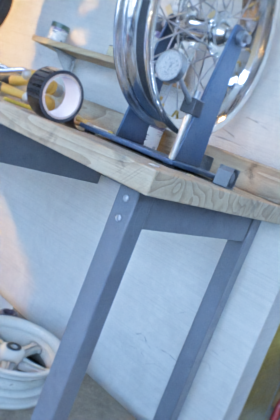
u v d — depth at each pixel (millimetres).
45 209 1686
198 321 1157
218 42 954
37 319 1646
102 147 726
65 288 1582
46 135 807
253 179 1192
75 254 1572
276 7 1076
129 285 1422
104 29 1605
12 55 1900
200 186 764
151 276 1377
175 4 1433
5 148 1129
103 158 721
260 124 1225
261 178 1180
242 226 1075
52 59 1751
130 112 1041
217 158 1260
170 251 1347
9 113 875
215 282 1140
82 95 912
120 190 759
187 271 1306
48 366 1286
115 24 865
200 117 947
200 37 974
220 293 1130
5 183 1840
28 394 1160
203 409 1235
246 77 1140
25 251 1725
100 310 778
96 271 771
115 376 1416
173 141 1352
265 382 1561
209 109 959
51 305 1613
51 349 1320
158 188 680
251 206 937
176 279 1325
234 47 940
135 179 679
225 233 1024
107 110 1522
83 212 1571
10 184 1821
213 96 952
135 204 740
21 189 1778
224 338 1220
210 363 1236
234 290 1217
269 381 1592
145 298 1381
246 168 1207
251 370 1228
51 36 1598
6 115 880
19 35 1886
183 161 963
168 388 1188
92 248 1529
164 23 1039
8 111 878
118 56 895
